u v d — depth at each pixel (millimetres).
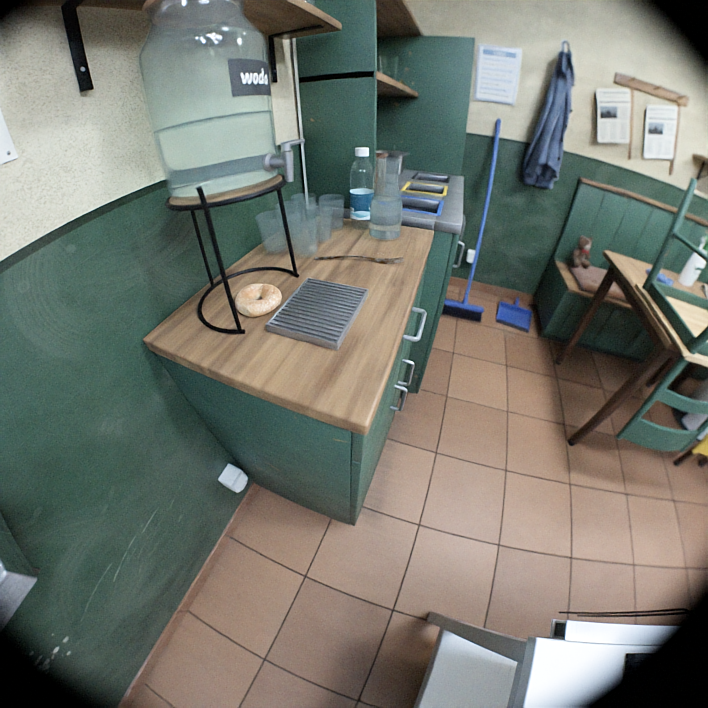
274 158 326
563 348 1408
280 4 317
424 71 1002
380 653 589
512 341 1637
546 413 1230
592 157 1162
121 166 337
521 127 1254
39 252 263
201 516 719
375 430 502
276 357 407
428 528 908
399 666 551
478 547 827
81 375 356
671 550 594
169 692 444
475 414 1274
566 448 1072
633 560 631
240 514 938
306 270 595
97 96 258
